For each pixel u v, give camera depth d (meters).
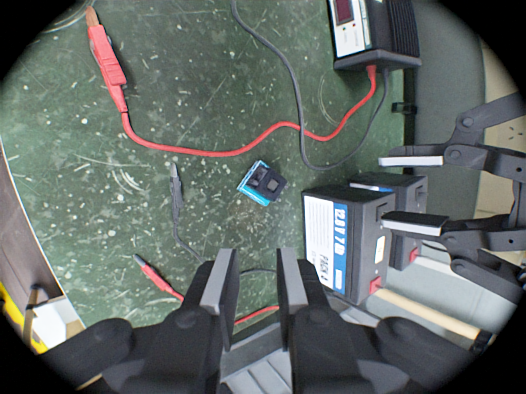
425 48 0.417
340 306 0.644
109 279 0.213
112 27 0.172
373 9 0.240
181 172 0.232
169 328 0.055
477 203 0.354
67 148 0.177
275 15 0.250
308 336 0.052
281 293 0.071
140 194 0.215
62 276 0.190
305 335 0.053
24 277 0.733
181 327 0.056
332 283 0.318
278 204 0.308
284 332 0.068
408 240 0.334
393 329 0.051
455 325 0.452
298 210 0.331
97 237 0.202
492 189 0.331
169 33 0.198
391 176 0.353
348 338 0.051
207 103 0.232
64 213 0.184
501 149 0.110
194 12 0.204
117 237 0.211
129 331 0.054
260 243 0.305
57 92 0.164
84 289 0.202
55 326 0.662
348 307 0.636
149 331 0.060
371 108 0.376
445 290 0.524
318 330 0.054
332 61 0.310
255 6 0.235
